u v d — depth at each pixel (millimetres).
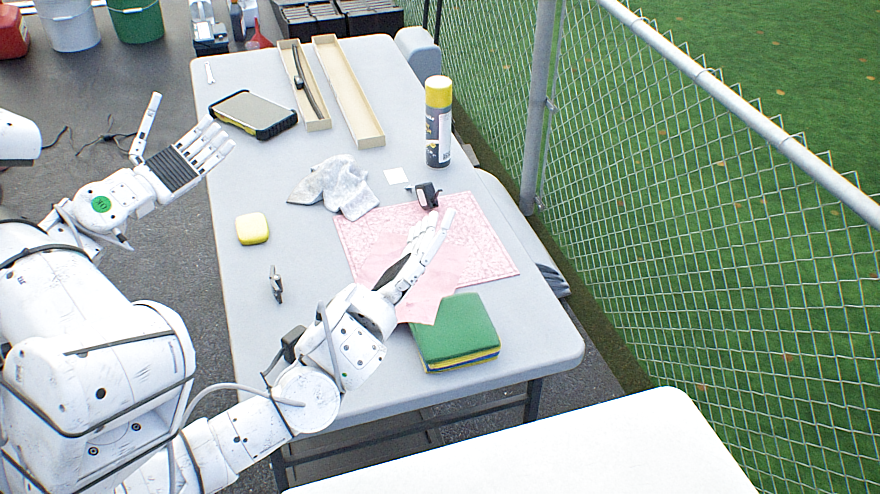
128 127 3413
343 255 1617
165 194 1256
